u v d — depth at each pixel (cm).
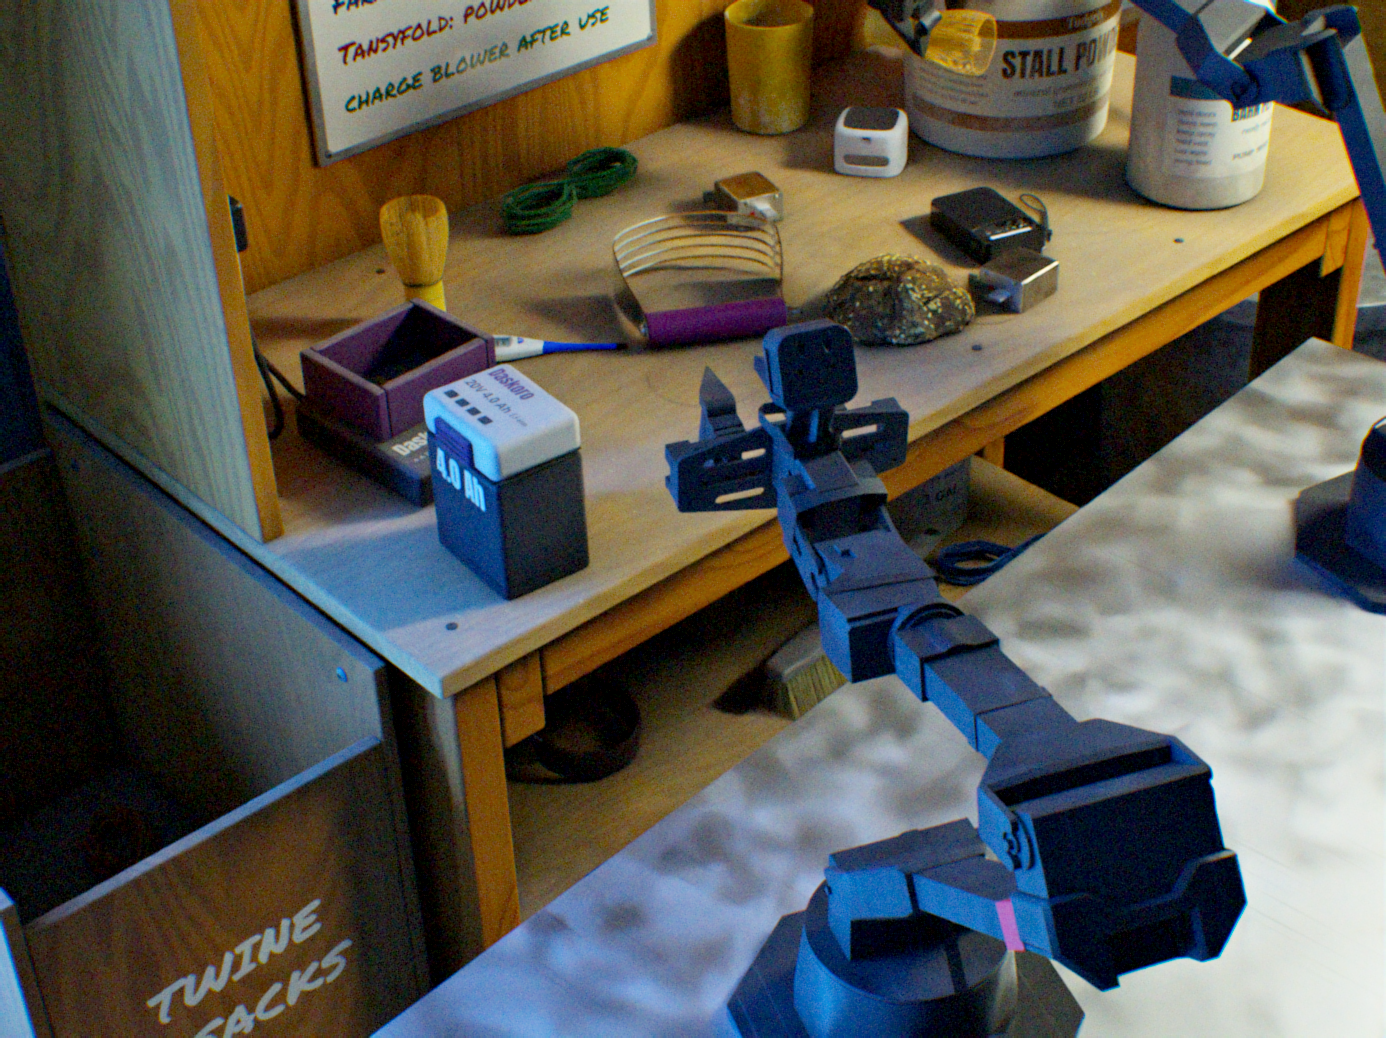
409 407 156.3
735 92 205.3
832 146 203.8
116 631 178.4
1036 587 170.4
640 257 181.6
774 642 225.2
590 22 195.9
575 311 178.5
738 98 205.3
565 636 148.3
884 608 114.7
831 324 123.4
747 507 132.3
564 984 136.8
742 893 143.1
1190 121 185.3
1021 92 195.6
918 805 149.7
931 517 236.9
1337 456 184.7
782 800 150.6
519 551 143.4
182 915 139.7
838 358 123.7
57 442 170.8
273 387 154.7
